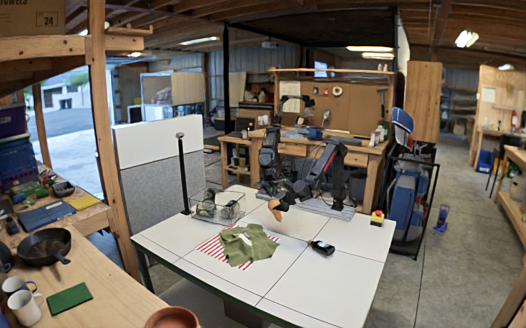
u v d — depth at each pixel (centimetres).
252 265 114.7
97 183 397.9
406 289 179.5
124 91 1037.1
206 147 598.8
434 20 344.0
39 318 57.9
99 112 125.3
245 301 93.5
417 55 738.7
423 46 542.7
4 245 77.6
